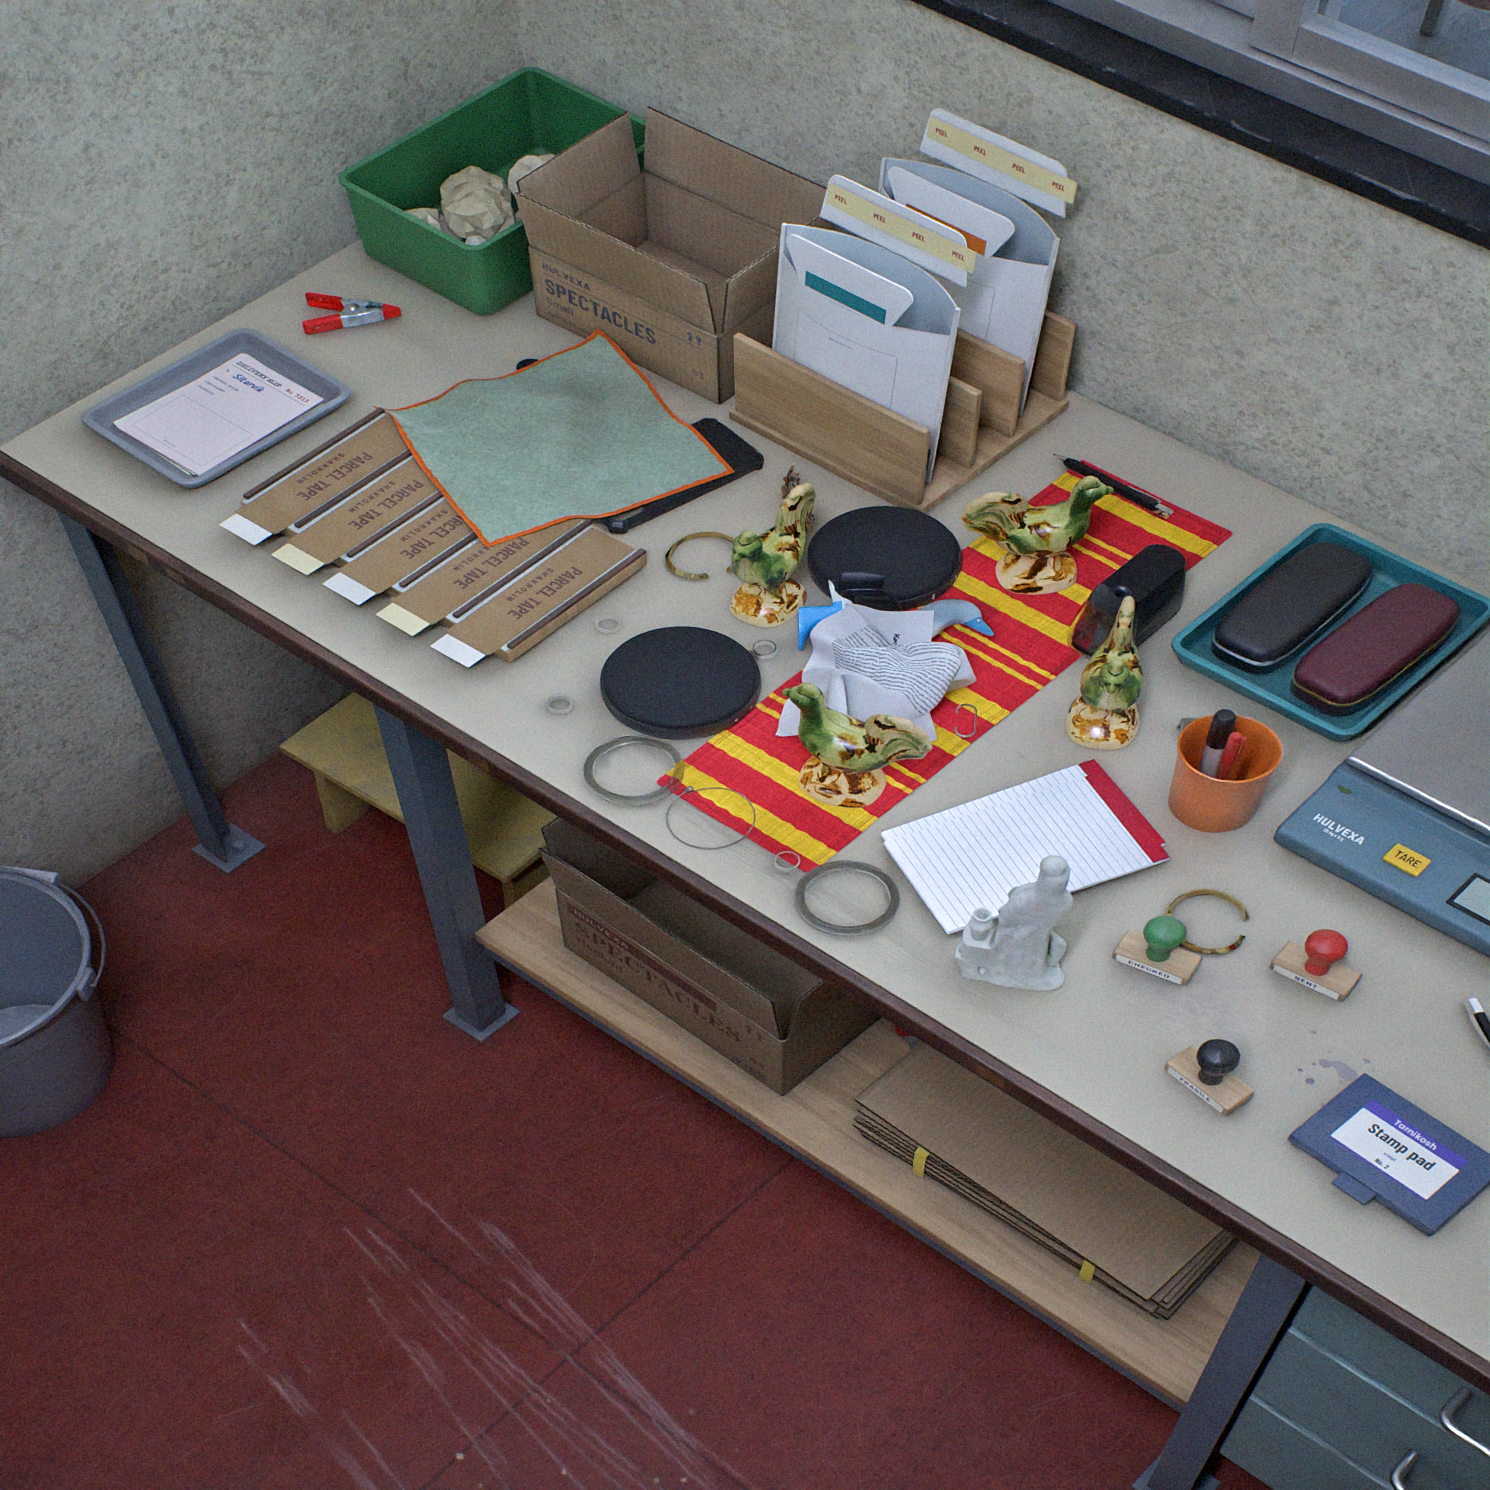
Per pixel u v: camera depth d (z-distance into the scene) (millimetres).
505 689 2103
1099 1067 1870
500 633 2111
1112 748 2060
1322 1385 2010
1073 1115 1845
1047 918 1809
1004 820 2003
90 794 2820
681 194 2369
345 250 2453
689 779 2040
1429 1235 1778
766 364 2204
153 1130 2725
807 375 2175
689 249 2428
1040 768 2050
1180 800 1991
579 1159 2701
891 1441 2505
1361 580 2126
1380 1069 1871
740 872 1983
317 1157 2703
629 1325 2581
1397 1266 1771
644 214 2424
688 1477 2482
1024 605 2162
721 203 2341
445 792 2349
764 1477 2482
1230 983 1918
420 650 2130
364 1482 2481
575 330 2372
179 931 2888
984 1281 2411
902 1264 2623
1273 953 1935
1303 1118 1844
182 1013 2818
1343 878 1968
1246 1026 1894
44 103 2119
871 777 2017
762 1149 2708
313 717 3060
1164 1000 1908
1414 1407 1935
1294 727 2077
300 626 2147
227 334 2346
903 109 2226
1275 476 2273
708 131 2431
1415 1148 1812
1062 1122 1859
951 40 2123
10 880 2602
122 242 2287
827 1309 2592
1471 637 2139
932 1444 2503
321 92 2353
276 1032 2802
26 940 2705
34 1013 2814
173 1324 2585
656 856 1993
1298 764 2052
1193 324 2191
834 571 2154
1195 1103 1852
